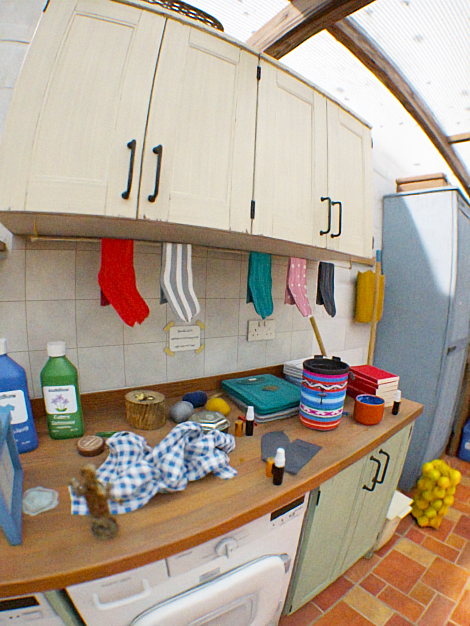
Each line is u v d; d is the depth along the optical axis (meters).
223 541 0.497
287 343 1.329
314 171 0.869
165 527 0.418
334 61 0.943
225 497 0.514
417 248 1.550
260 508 0.496
